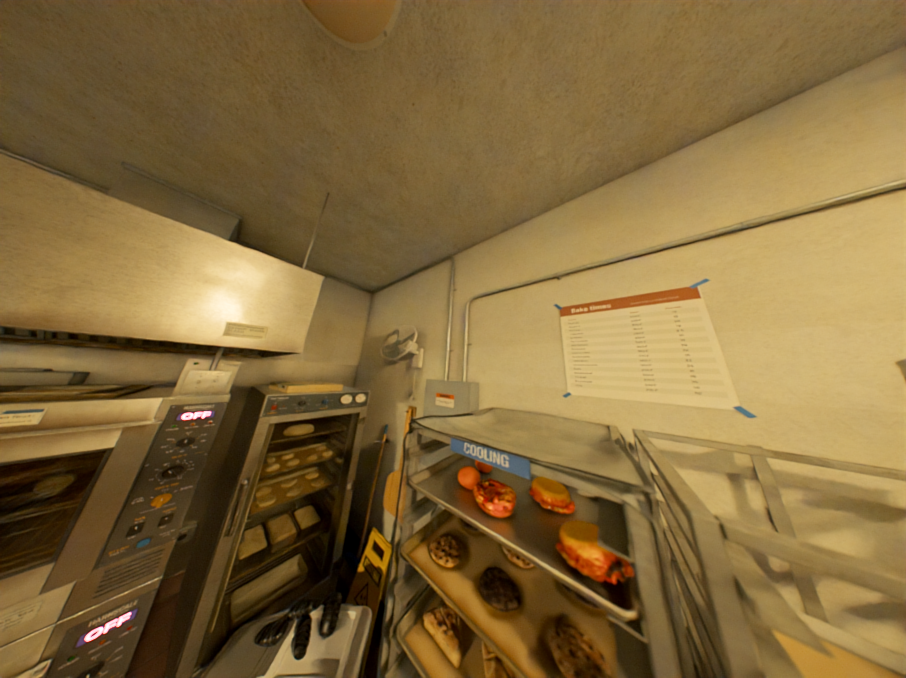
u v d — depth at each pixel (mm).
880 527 445
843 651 282
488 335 1261
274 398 1060
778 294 611
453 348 1425
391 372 1850
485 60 647
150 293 584
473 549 504
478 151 911
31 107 820
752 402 590
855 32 568
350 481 1308
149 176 1083
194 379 767
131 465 618
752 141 735
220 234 1280
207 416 775
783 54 610
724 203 739
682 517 447
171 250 625
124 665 590
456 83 701
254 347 747
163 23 602
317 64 671
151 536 649
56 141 945
